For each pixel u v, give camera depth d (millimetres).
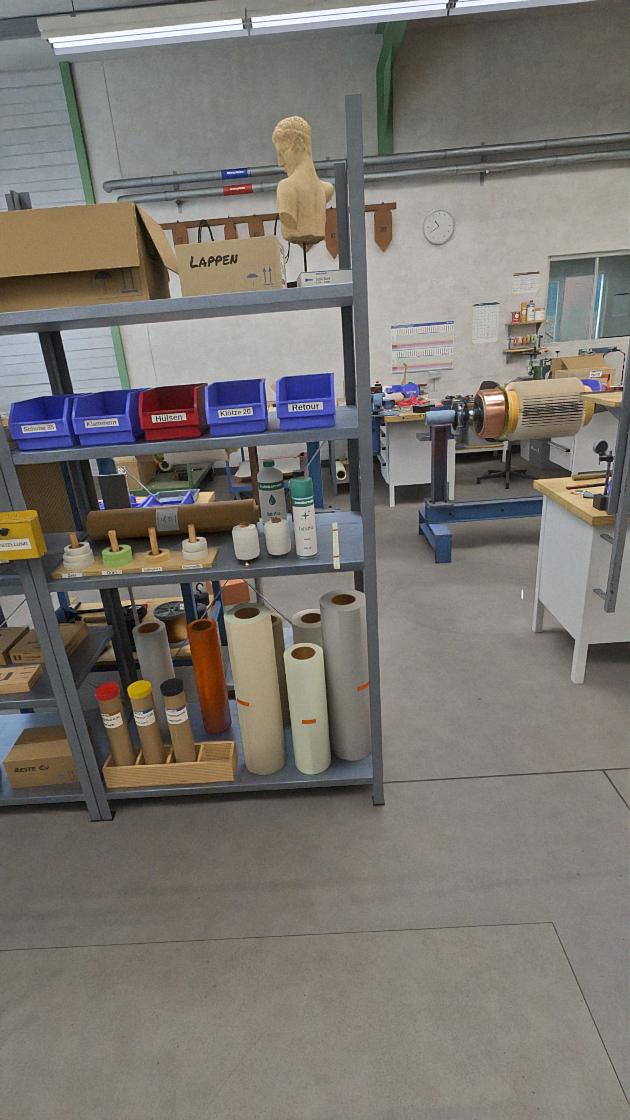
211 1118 1182
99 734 2218
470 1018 1315
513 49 5400
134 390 1651
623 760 2033
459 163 5749
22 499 1520
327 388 1648
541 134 5655
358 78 5486
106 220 1324
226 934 1548
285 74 5475
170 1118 1187
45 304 1399
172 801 2019
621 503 2041
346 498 5564
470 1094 1186
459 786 1979
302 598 3507
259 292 1331
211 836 1861
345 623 1764
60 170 5777
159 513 1894
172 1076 1256
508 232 5982
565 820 1811
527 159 5601
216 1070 1260
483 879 1641
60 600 2925
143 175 5792
